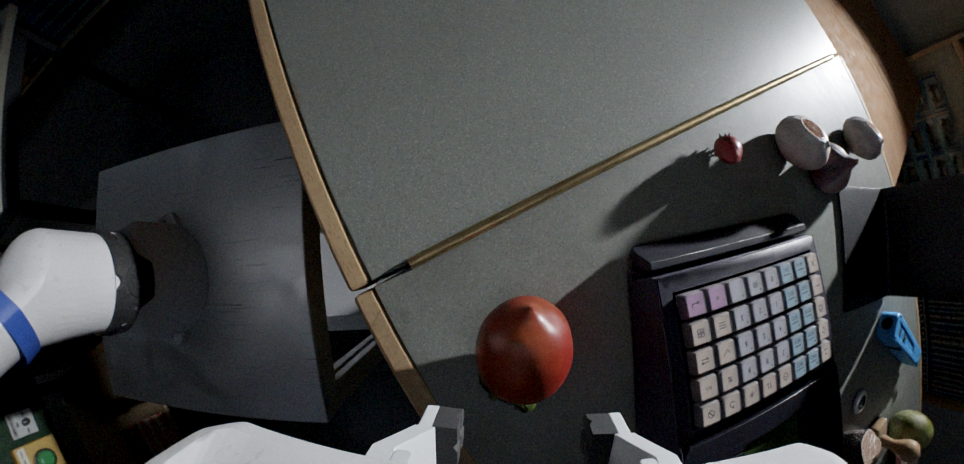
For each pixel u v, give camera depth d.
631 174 0.235
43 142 0.952
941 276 0.181
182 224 0.351
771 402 0.191
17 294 0.104
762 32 0.260
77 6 0.805
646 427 0.211
